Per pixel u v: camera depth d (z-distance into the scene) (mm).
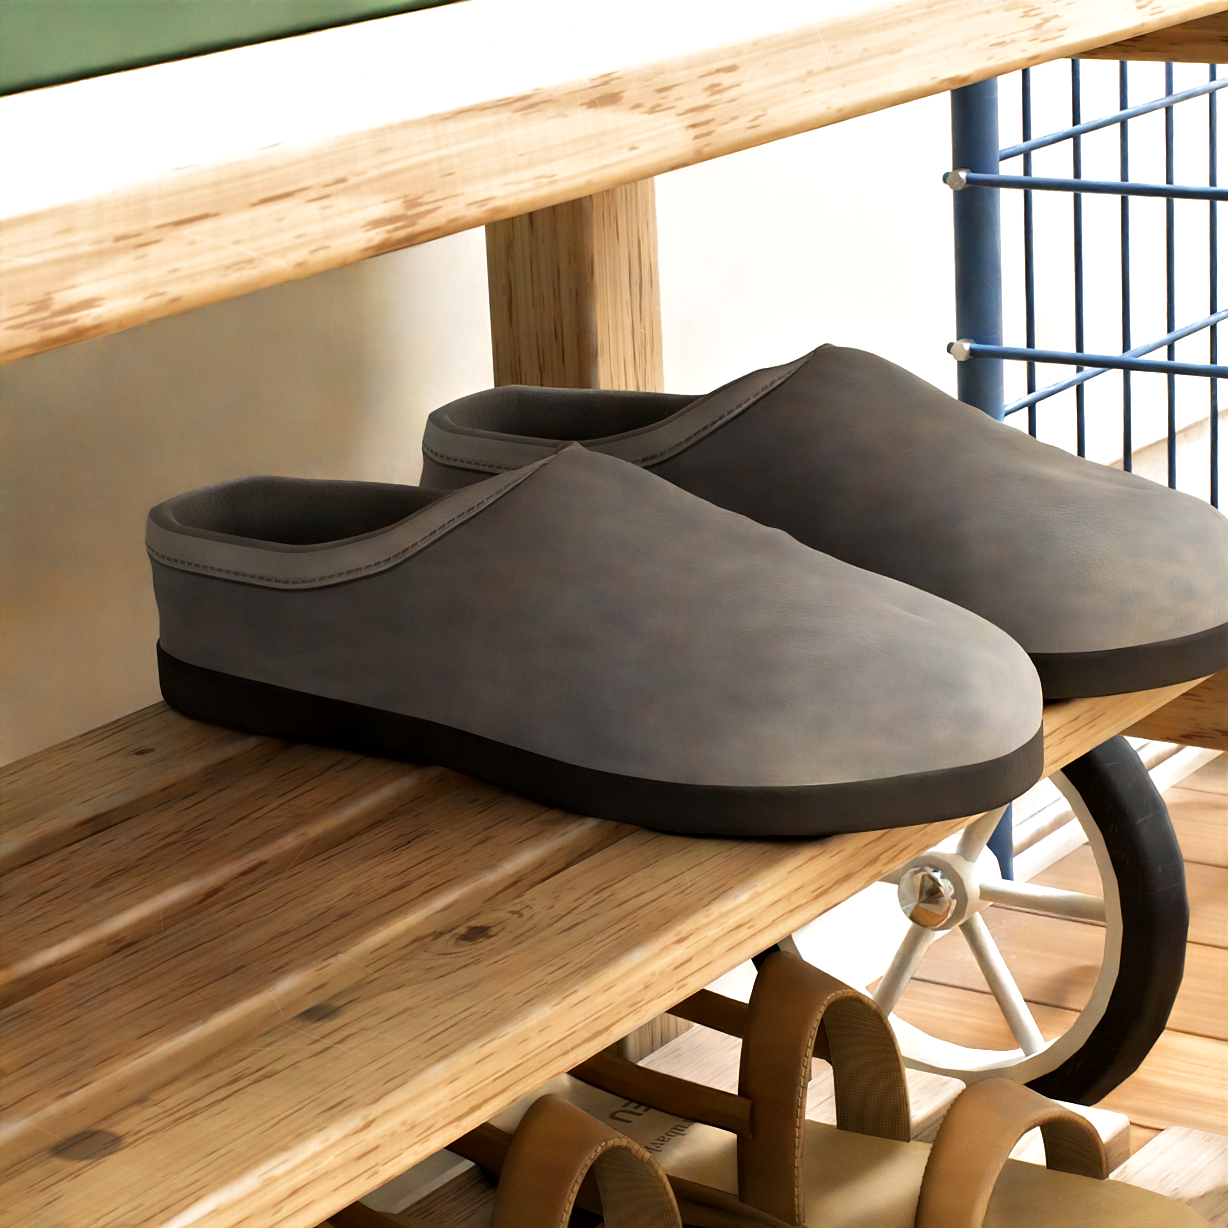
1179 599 910
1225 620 922
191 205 535
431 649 880
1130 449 1331
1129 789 1200
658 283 1143
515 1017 739
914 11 700
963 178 1203
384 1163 704
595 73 616
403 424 1178
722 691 828
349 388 1153
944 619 843
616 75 620
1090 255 1560
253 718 923
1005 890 1242
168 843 850
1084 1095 1236
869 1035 1058
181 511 949
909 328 1440
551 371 1128
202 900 827
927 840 868
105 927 802
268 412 1122
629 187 1123
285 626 908
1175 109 1611
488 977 760
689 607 842
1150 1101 1295
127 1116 700
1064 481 934
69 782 897
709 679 830
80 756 917
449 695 878
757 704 825
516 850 834
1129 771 1202
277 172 550
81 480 1056
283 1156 680
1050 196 1524
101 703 1074
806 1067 1016
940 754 823
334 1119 694
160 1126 695
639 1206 969
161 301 532
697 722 829
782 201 1352
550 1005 746
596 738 844
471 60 616
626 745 840
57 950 790
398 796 884
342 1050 726
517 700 860
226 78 609
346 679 899
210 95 590
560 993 750
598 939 777
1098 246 1566
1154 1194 1026
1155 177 1603
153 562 939
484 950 775
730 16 656
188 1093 709
